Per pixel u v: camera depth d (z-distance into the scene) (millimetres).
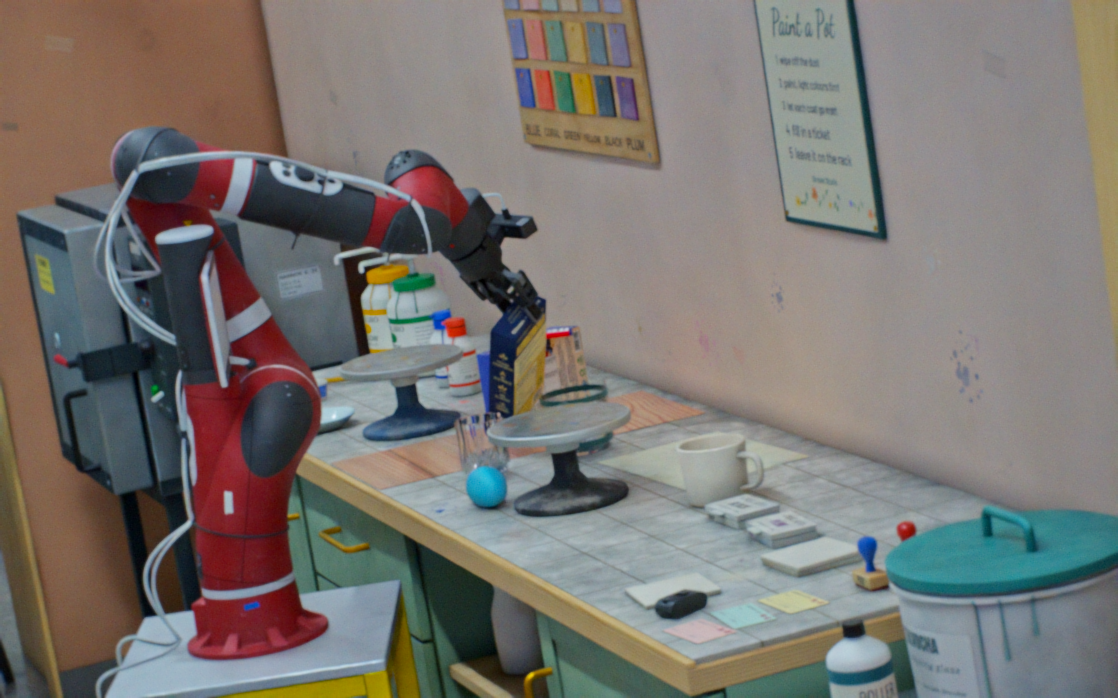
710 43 4651
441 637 4737
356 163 6614
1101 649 3340
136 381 6296
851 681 3357
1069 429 3841
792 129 4413
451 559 4395
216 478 4374
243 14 7064
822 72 4276
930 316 4144
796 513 4187
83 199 6521
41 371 7004
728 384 4880
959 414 4125
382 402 5451
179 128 7045
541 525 4354
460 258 4638
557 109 5316
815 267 4465
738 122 4616
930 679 3395
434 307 5598
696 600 3784
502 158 5689
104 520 7100
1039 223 3799
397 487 4747
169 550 7164
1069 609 3310
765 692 3610
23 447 7011
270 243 6329
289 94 7013
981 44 3840
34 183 6944
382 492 4729
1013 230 3867
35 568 7051
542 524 4359
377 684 4259
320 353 6396
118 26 6966
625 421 4403
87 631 7119
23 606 7548
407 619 4688
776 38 4397
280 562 4411
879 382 4343
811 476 4384
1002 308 3941
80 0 6928
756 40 4488
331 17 6555
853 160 4244
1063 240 3751
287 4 6864
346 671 4255
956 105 3940
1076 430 3824
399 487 4745
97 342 6252
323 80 6720
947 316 4095
